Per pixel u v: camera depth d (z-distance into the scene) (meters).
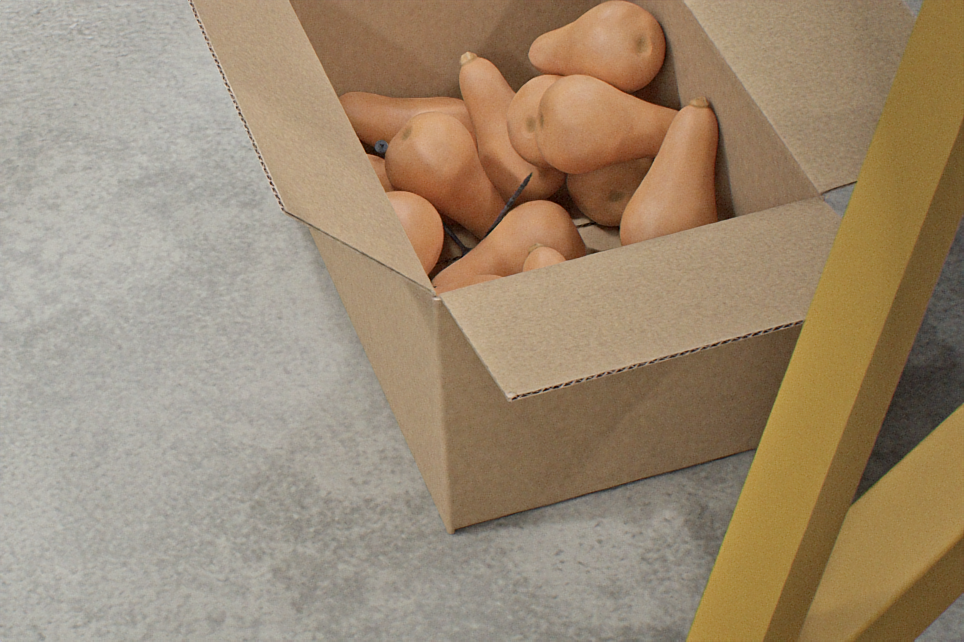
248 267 1.986
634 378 1.712
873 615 1.425
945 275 1.900
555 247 1.878
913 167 1.274
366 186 1.684
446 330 1.641
